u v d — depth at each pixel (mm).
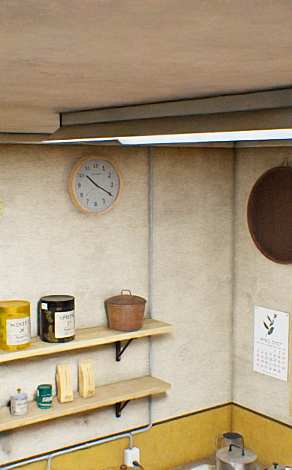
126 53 863
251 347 4055
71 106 1690
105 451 3691
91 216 3526
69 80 1150
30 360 3385
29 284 3349
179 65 970
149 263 3767
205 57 895
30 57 898
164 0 580
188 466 4000
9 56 889
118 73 1058
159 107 1571
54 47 819
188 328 3968
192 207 3916
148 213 3737
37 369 3411
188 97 1449
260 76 1092
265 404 3988
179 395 3968
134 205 3679
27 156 3290
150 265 3751
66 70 1025
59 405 3337
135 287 3724
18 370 3350
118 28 702
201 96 1427
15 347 3115
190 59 913
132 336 3462
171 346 3904
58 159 3389
